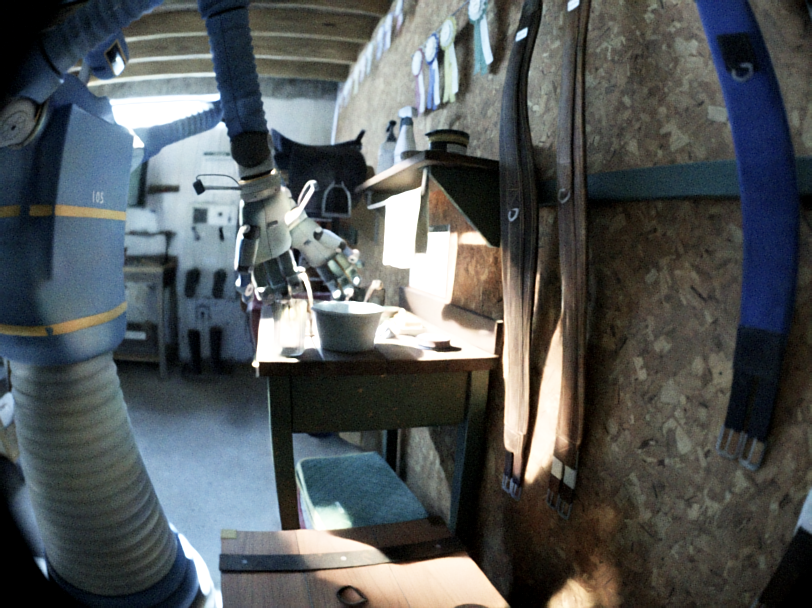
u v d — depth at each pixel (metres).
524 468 0.834
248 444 2.118
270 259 0.890
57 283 0.581
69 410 0.626
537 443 0.799
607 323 0.641
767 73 0.287
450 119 1.222
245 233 0.790
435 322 1.245
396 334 1.102
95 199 0.702
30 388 0.571
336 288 1.334
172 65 2.633
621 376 0.606
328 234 1.291
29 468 0.561
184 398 2.588
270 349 0.848
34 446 0.565
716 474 0.419
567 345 0.675
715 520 0.402
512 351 0.828
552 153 0.772
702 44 0.420
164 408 2.357
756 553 0.326
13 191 0.462
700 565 0.402
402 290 1.535
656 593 0.458
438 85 1.317
